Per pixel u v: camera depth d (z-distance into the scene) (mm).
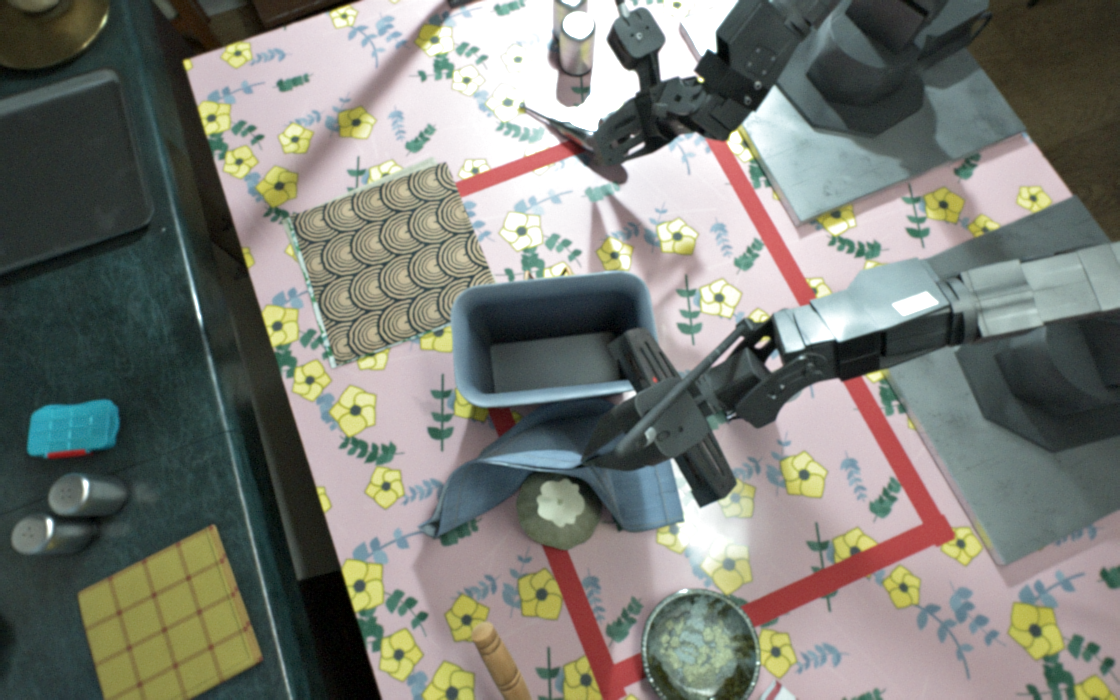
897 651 660
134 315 845
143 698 707
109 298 852
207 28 1828
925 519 697
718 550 690
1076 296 371
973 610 671
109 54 966
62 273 863
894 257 787
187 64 878
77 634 734
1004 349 707
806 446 721
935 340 400
